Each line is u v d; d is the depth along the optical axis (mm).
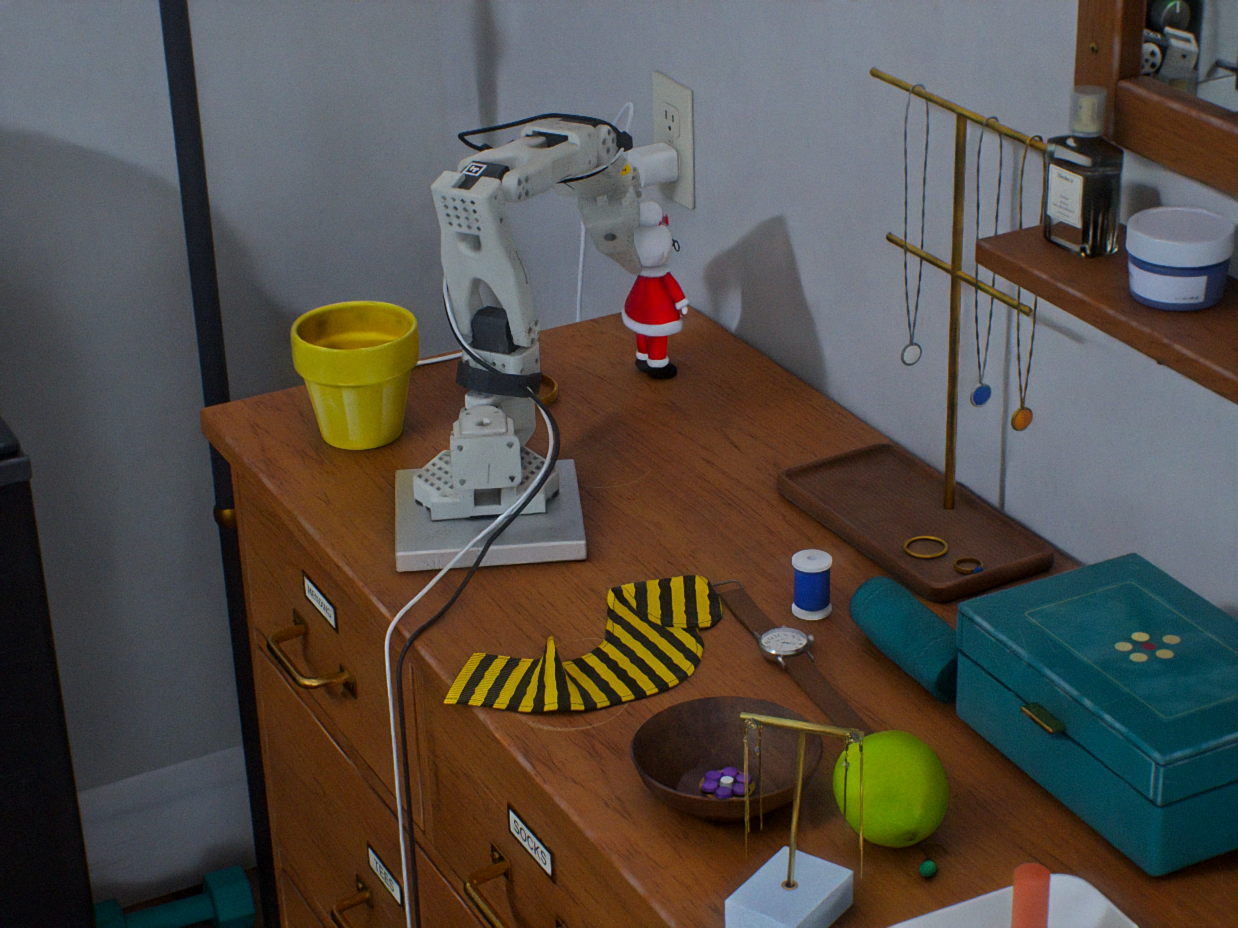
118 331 2665
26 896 2254
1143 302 1570
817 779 1580
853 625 1752
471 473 1852
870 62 1946
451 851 1837
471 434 1847
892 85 1926
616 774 1591
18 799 2212
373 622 1819
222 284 2701
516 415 1934
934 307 1946
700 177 2245
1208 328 1537
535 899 1699
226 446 2060
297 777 2169
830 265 2074
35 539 2125
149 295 2666
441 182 1828
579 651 1731
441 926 1901
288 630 2029
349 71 2675
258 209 2687
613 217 1992
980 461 1938
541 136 1932
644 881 1487
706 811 1509
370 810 1997
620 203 1998
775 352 2195
